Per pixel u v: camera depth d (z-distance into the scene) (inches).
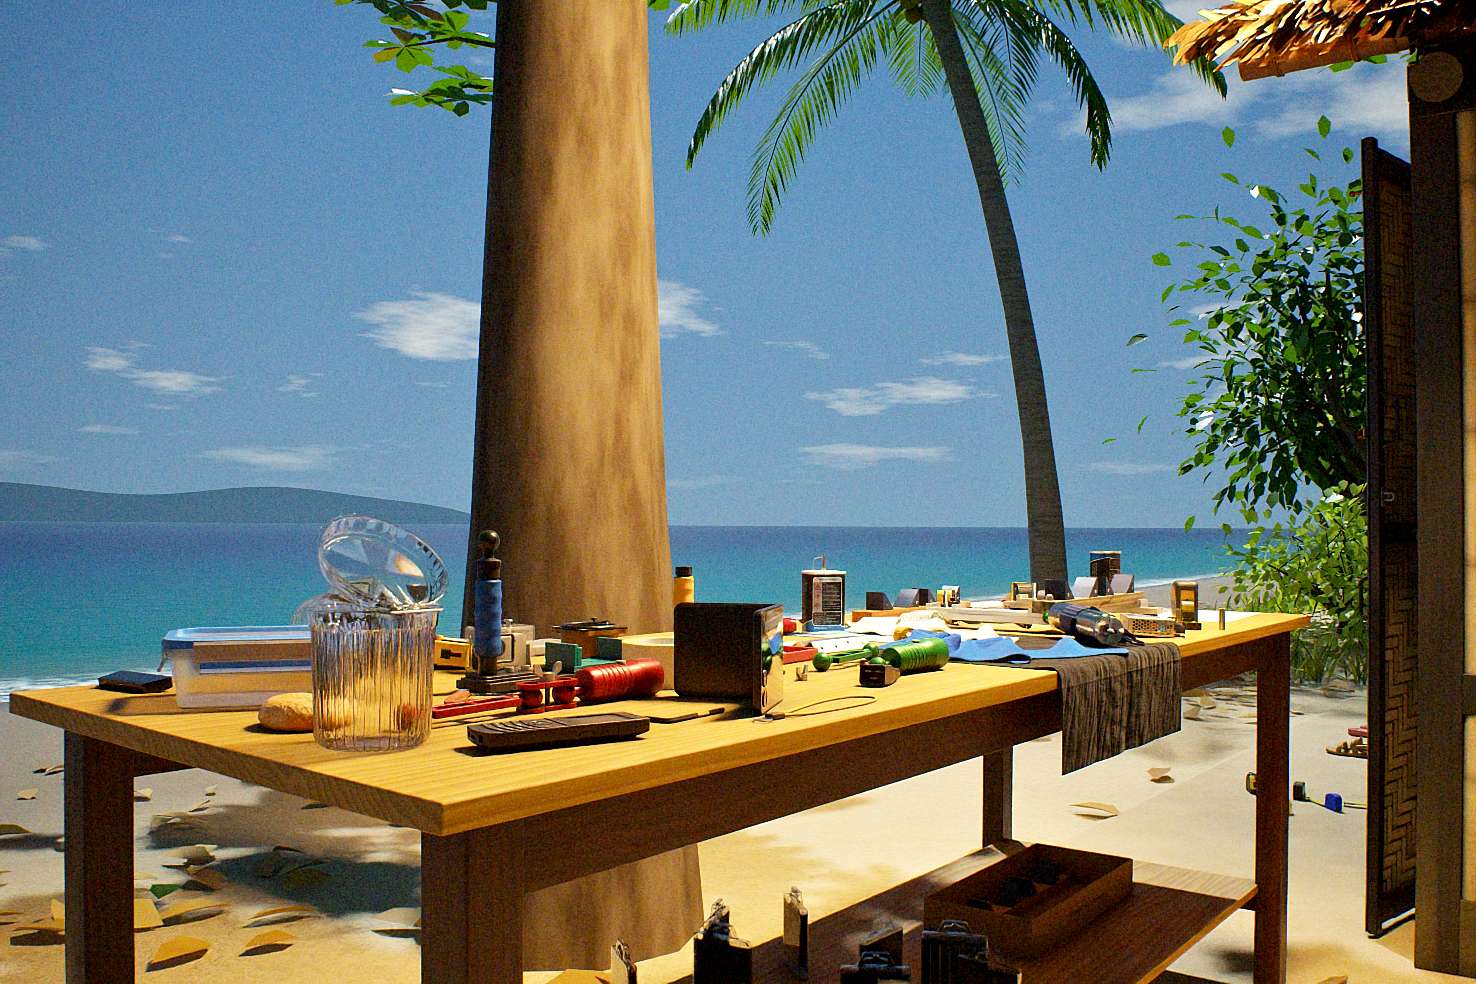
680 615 52.88
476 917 34.64
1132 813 163.67
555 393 110.24
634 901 109.55
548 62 111.39
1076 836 151.57
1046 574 444.59
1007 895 93.34
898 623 88.46
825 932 89.74
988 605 112.09
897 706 50.30
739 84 537.21
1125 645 75.74
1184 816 161.73
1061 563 445.88
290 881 128.82
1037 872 99.62
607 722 41.37
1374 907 111.98
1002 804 116.32
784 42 517.04
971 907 86.39
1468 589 102.77
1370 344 113.70
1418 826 104.38
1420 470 105.13
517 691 53.96
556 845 37.98
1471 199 103.16
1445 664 103.46
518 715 47.18
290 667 48.14
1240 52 104.52
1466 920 101.72
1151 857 141.57
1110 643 74.40
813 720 46.49
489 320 113.26
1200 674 85.82
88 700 49.37
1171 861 139.77
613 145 112.94
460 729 43.80
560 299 110.60
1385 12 93.51
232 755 39.12
